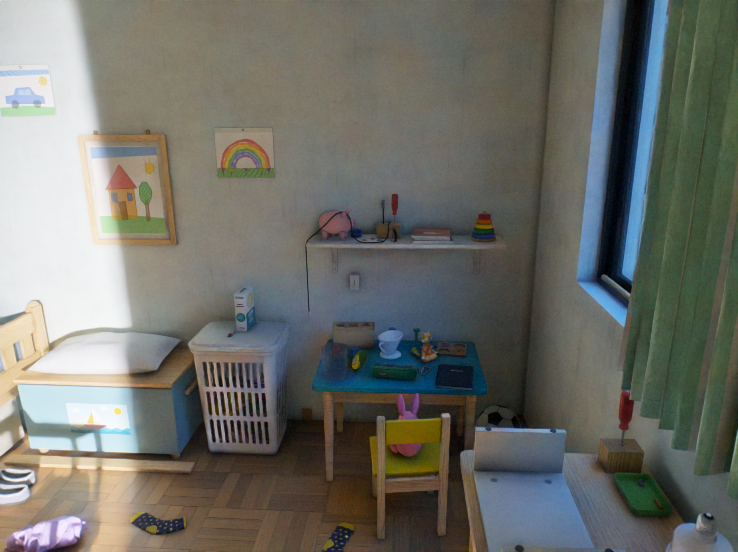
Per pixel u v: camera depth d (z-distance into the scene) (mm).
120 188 2657
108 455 2645
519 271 2645
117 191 2662
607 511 1183
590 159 1855
